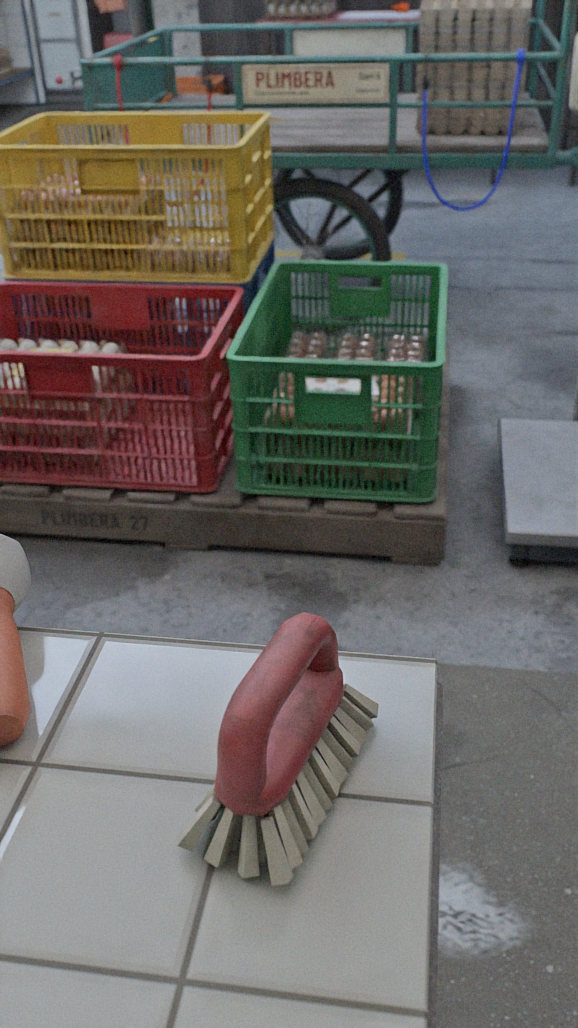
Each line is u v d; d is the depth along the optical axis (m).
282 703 0.394
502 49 2.564
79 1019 0.356
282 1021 0.353
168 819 0.434
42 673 0.521
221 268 2.235
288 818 0.408
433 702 0.493
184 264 2.163
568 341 2.929
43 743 0.477
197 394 1.839
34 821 0.435
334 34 3.317
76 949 0.380
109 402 2.110
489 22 2.538
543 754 1.499
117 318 2.213
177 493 1.983
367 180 4.770
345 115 3.032
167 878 0.407
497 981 1.184
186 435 1.899
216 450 1.943
